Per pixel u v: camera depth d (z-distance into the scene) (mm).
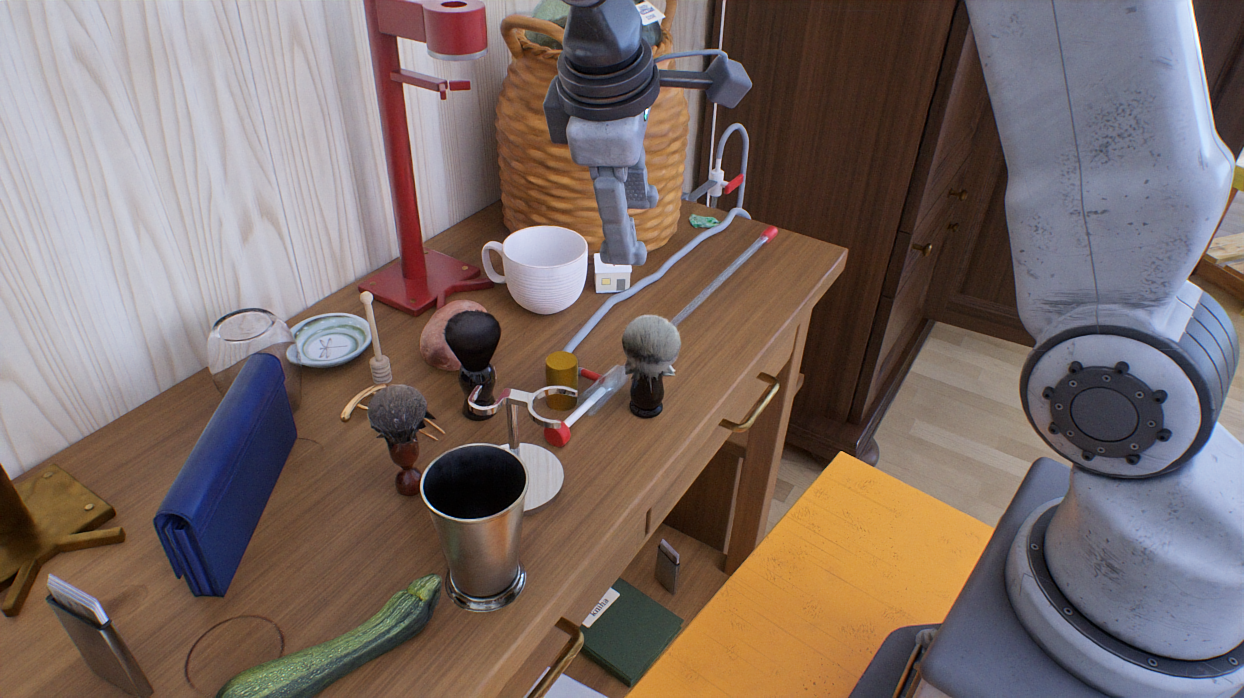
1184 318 341
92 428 787
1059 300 354
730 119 1677
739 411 1052
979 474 1999
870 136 1535
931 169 1529
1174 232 312
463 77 1069
